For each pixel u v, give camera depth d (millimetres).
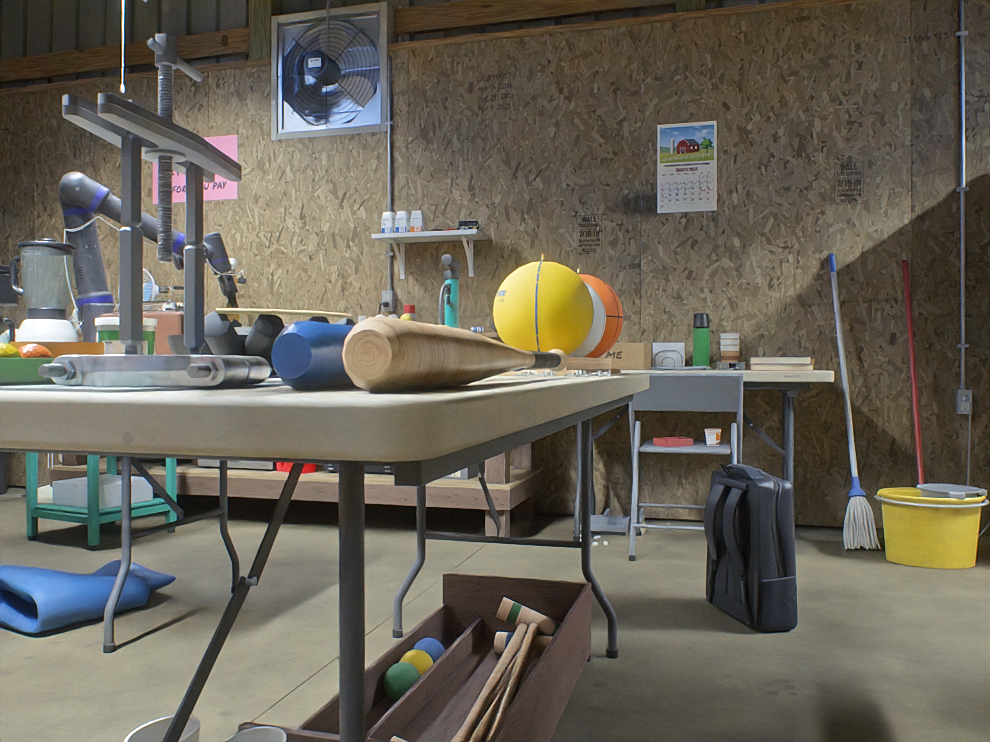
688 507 3568
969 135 3673
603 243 4112
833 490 3834
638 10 4217
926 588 2807
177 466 4159
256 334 974
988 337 3658
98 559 3222
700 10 3984
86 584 2416
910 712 1800
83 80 4936
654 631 2366
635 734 1702
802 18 3858
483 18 4377
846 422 3817
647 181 4053
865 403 3795
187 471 3966
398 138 4399
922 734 1691
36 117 5034
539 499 4205
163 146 778
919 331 3733
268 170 4606
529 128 4209
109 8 5051
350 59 4651
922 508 3084
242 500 4645
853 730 1714
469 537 2255
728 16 3947
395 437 575
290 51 4552
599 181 4116
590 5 4225
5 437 661
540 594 2156
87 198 3602
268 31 4617
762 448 3917
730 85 3947
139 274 743
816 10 3842
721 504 2547
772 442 3579
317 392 685
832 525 3835
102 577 2487
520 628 2055
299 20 4566
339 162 4490
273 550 3396
